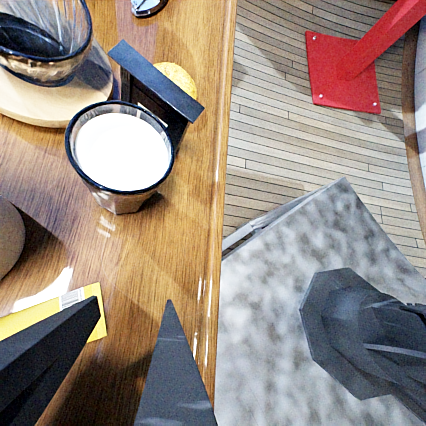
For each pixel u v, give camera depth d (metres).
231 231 1.132
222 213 0.322
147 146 0.221
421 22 1.965
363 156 1.547
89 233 0.281
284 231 0.529
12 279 0.250
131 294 0.279
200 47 0.408
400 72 1.836
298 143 1.411
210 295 0.289
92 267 0.273
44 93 0.274
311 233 0.550
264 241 0.507
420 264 1.437
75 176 0.292
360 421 0.472
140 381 0.262
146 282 0.287
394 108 1.741
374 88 1.715
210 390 0.264
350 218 0.597
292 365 0.457
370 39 1.480
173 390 0.050
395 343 0.425
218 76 0.406
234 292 0.458
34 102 0.269
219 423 0.398
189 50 0.399
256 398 0.424
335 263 0.548
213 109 0.386
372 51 1.495
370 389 0.483
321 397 0.460
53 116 0.271
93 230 0.283
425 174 1.638
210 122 0.378
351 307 0.449
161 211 0.315
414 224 1.512
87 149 0.203
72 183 0.289
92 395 0.248
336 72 1.647
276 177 1.299
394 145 1.653
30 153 0.283
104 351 0.258
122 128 0.218
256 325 0.455
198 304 0.301
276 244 0.514
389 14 1.428
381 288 0.568
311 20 1.701
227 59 0.395
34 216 0.268
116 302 0.272
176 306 0.292
